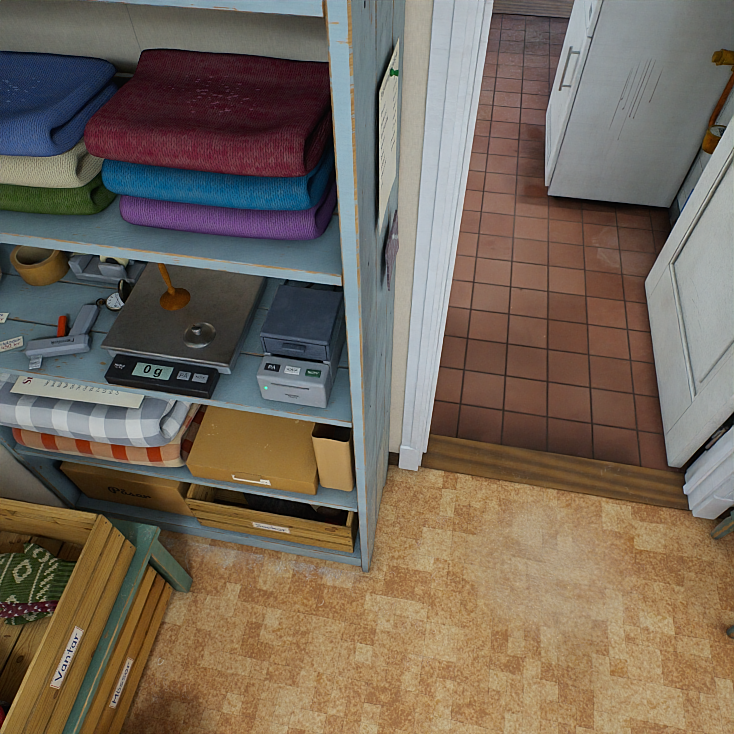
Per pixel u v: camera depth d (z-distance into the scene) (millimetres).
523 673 1548
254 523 1577
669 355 2000
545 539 1759
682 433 1810
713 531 1742
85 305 1158
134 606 1393
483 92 3251
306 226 733
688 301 1918
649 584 1677
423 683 1537
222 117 688
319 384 975
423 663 1565
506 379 2106
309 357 1001
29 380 1290
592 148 2445
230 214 739
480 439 1963
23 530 1331
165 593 1563
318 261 741
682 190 2506
